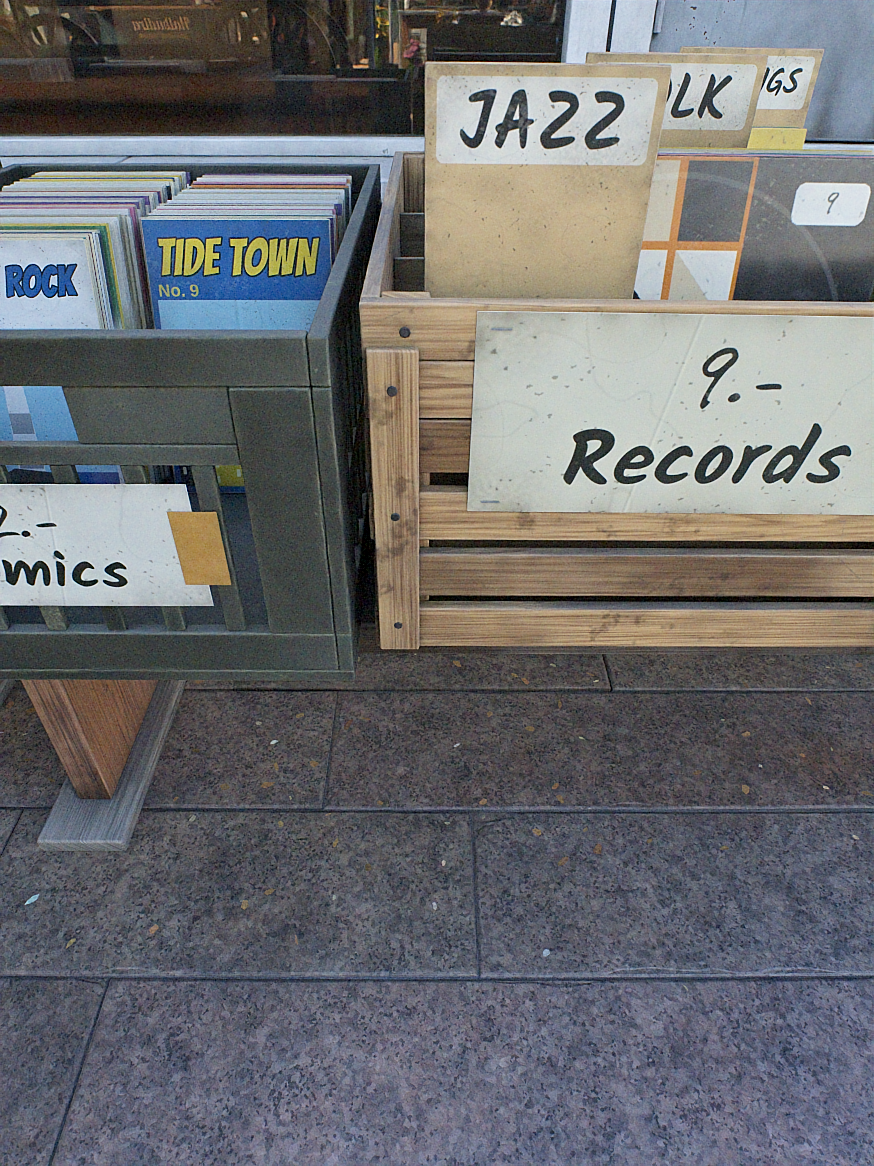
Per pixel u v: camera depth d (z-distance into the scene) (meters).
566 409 0.448
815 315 0.413
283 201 0.722
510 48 1.404
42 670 0.553
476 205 0.415
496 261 0.435
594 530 0.506
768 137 0.639
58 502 0.461
